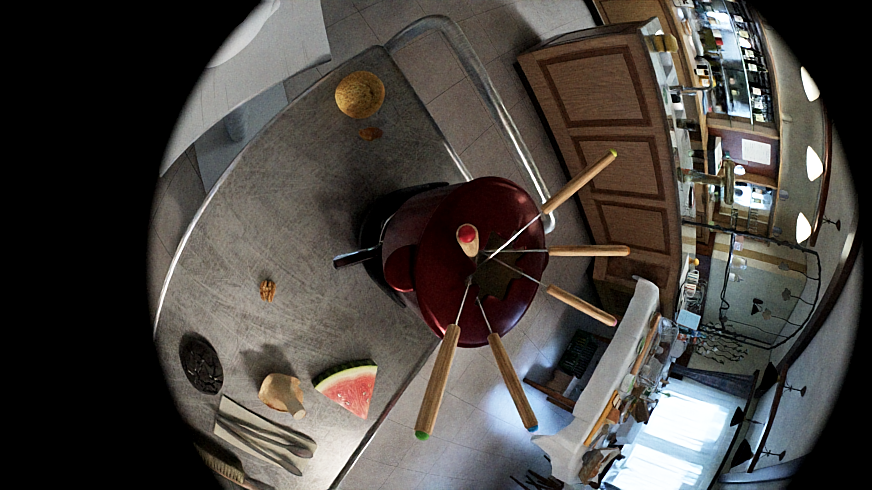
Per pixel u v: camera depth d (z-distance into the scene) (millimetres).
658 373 3290
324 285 377
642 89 1234
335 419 410
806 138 1628
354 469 1322
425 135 446
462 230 158
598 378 1930
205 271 230
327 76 297
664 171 1568
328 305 386
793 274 2569
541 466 3176
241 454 254
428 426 168
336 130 340
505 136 440
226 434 235
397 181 432
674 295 2112
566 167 2137
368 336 444
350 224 391
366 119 368
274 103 759
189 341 202
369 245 403
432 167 471
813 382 1297
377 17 935
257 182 273
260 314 305
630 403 2016
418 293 252
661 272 2210
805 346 1853
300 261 344
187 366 188
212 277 240
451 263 263
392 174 423
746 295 3467
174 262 180
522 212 319
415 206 293
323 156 337
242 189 258
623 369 1905
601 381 1907
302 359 361
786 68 1212
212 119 194
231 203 249
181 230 557
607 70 1260
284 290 331
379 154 399
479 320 302
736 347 4131
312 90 292
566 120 1718
